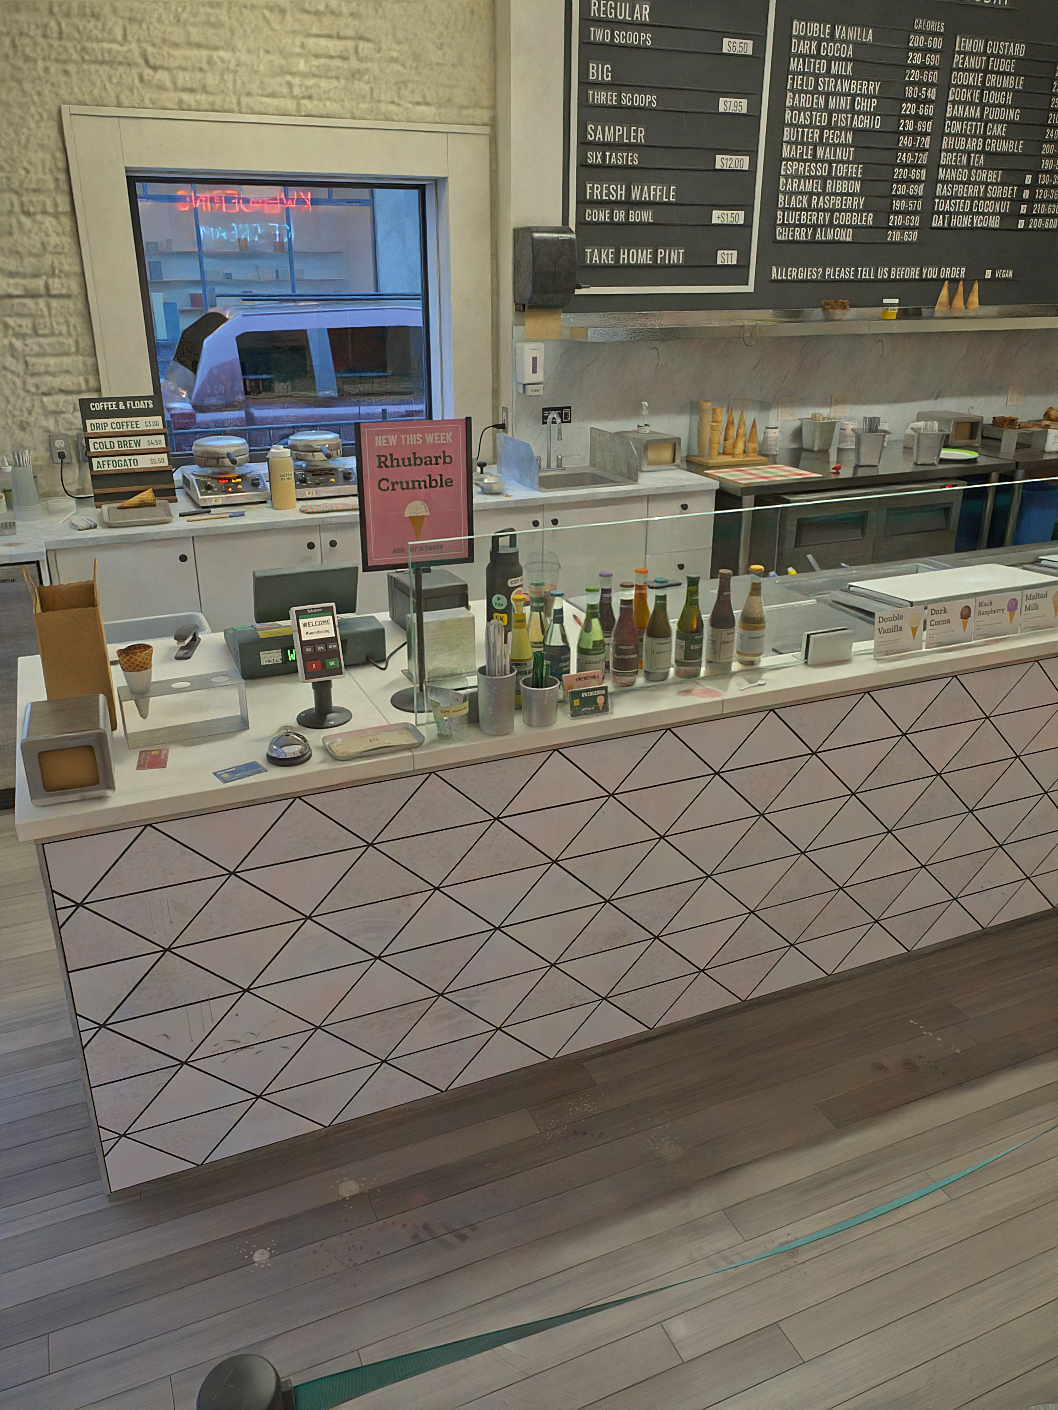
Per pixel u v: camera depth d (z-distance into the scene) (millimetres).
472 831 2146
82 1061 1976
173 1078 2070
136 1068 2030
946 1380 1819
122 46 3828
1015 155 5293
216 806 1904
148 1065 2038
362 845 2057
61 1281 1997
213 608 3875
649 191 4607
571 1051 2473
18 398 4081
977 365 5642
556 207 4480
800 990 2790
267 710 2196
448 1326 1912
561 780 2190
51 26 3721
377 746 2005
